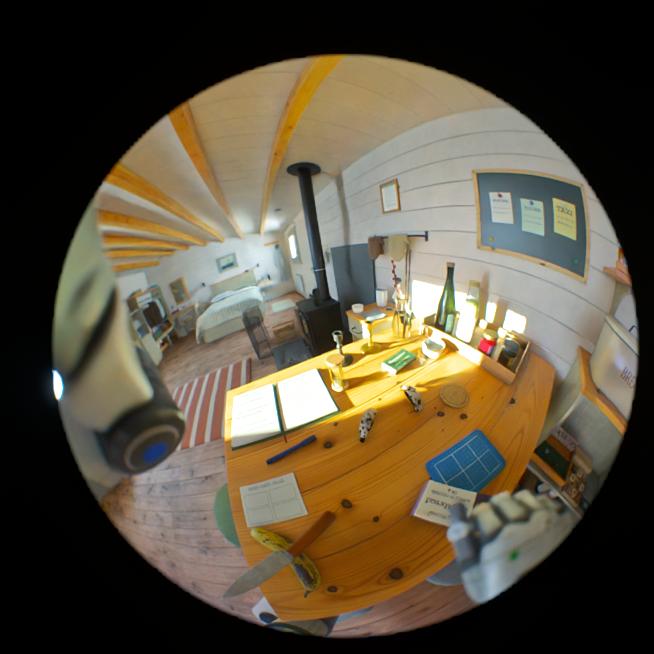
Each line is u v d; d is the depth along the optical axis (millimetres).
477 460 253
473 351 510
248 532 172
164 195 519
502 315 597
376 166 786
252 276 4269
